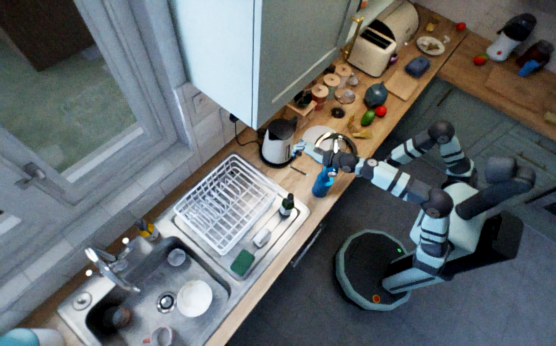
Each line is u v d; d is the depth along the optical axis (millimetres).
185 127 1143
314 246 2203
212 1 636
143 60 890
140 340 1195
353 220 2339
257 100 789
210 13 667
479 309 2095
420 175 2617
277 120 1338
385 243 2016
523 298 2165
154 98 1023
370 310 1925
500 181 871
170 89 965
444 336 1985
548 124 1814
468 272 2222
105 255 1021
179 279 1323
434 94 2145
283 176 1447
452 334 1996
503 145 2076
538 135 1885
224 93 876
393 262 1890
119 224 1171
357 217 2355
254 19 597
